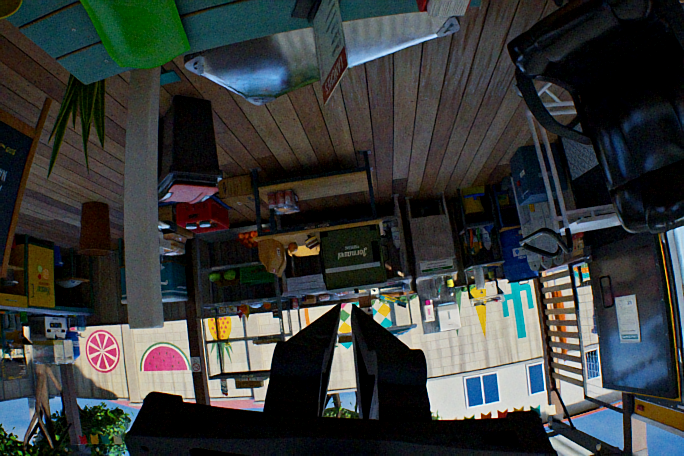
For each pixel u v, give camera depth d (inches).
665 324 82.42
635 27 38.62
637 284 93.91
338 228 122.31
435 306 187.32
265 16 24.38
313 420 5.61
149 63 24.47
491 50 80.22
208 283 203.58
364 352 7.47
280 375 6.30
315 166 134.51
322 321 8.19
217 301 201.24
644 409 94.64
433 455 4.83
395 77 88.13
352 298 194.65
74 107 48.68
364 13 25.23
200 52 50.58
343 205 183.85
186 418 5.45
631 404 101.33
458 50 79.73
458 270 191.85
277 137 110.37
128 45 22.11
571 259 144.36
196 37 25.20
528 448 4.96
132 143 55.66
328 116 102.45
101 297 208.46
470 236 176.96
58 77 67.91
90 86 45.66
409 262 195.21
